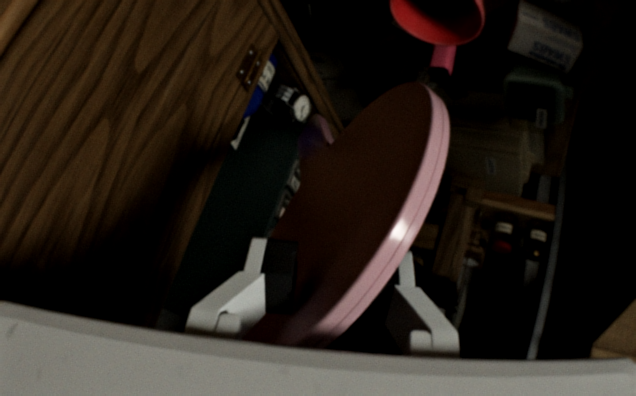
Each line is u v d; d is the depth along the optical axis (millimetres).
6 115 227
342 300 125
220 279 560
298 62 486
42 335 111
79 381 101
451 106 702
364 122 197
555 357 1276
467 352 1423
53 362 105
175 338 111
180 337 111
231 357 106
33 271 266
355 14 578
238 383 100
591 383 90
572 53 430
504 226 1134
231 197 596
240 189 595
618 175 1311
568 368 95
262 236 558
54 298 284
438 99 146
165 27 314
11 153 236
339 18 637
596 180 1395
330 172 203
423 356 105
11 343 108
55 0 231
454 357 110
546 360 99
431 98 142
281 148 592
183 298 572
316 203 197
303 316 142
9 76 221
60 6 235
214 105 384
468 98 662
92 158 289
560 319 1311
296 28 680
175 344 109
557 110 507
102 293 321
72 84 261
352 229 145
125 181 319
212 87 376
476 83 638
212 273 567
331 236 159
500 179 702
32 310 118
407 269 137
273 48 442
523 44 466
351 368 102
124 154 312
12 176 240
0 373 101
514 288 1425
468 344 1432
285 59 482
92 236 303
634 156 1099
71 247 289
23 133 240
